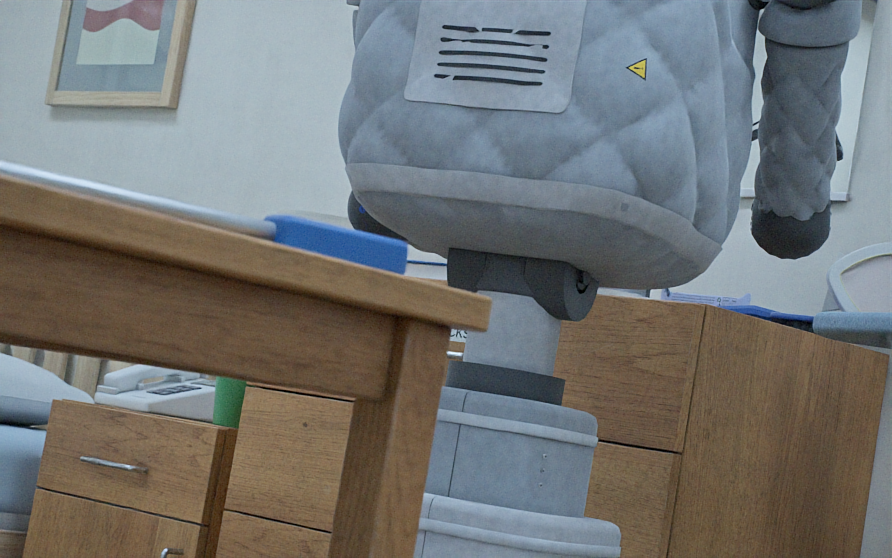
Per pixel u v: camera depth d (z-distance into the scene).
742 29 2.162
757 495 2.660
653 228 2.050
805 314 2.988
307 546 2.940
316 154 3.777
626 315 2.614
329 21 3.815
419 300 1.377
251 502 3.037
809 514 2.750
